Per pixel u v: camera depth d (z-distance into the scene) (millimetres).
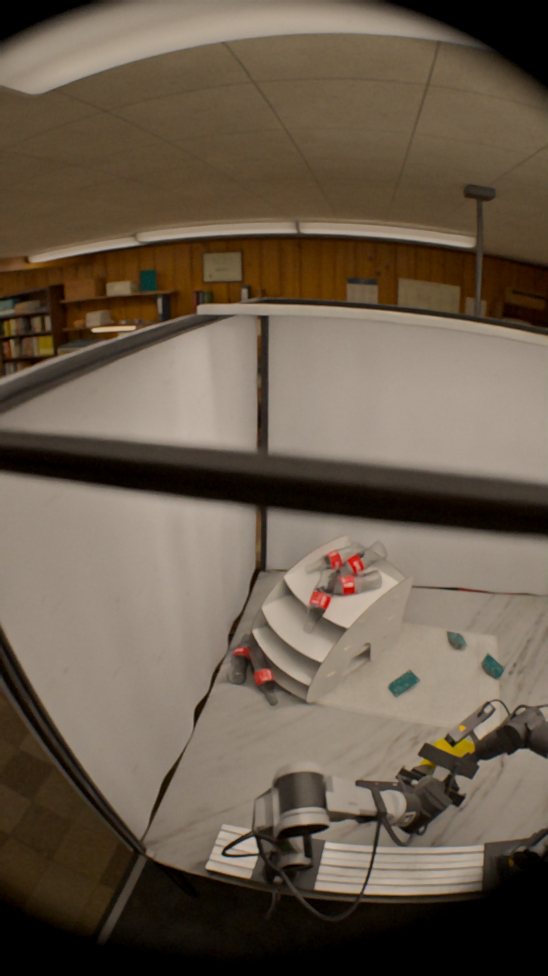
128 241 3150
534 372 1039
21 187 1070
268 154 1033
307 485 168
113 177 1188
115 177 1192
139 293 4274
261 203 1934
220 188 1538
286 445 1371
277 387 1295
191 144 915
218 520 1024
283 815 400
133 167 1095
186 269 4278
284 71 487
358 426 1283
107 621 583
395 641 1202
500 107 460
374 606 1013
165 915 960
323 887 544
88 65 330
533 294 3113
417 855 581
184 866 624
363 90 534
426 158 898
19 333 4845
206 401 866
